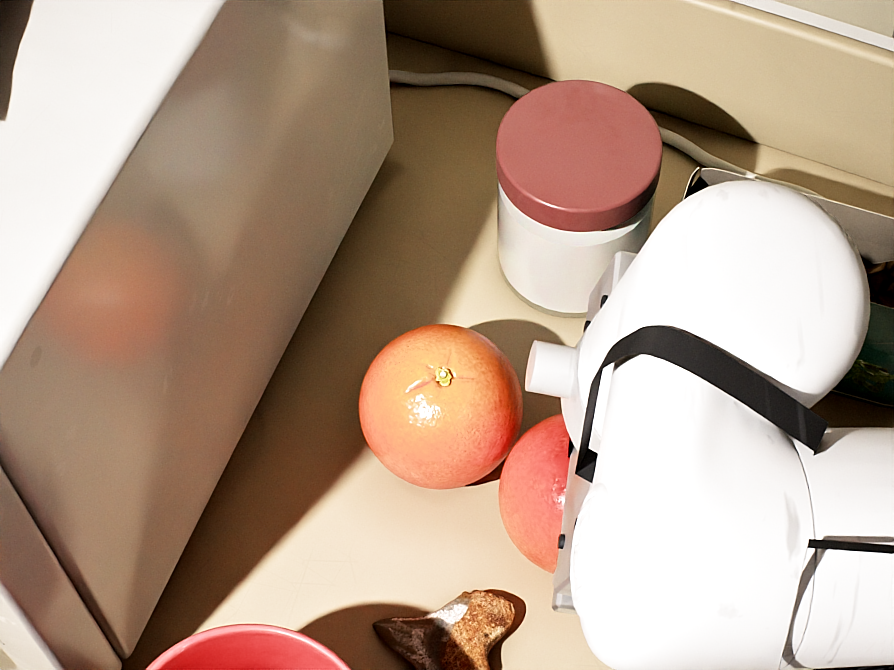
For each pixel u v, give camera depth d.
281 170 0.725
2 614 0.613
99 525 0.650
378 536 0.781
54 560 0.619
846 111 0.842
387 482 0.796
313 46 0.712
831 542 0.442
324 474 0.798
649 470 0.459
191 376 0.700
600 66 0.893
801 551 0.450
